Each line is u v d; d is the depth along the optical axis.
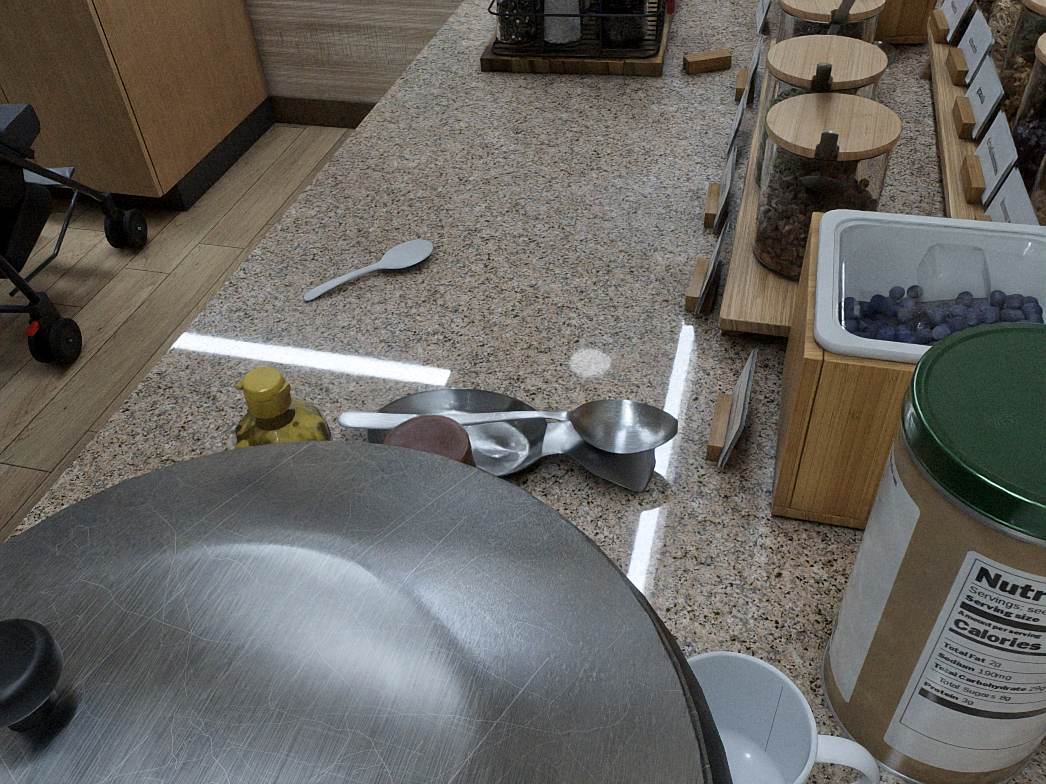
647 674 0.300
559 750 0.272
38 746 0.273
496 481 0.370
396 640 0.294
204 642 0.296
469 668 0.287
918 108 1.141
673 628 0.608
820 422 0.598
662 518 0.678
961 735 0.479
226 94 2.966
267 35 3.063
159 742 0.270
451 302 0.894
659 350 0.822
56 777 0.266
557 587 0.322
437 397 0.772
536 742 0.272
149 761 0.266
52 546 0.349
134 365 2.291
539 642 0.300
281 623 0.300
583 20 1.323
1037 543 0.374
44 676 0.264
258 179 2.977
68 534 0.354
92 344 2.365
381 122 1.197
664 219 0.984
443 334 0.857
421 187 1.064
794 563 0.642
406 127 1.182
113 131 2.589
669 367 0.804
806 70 0.835
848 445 0.605
